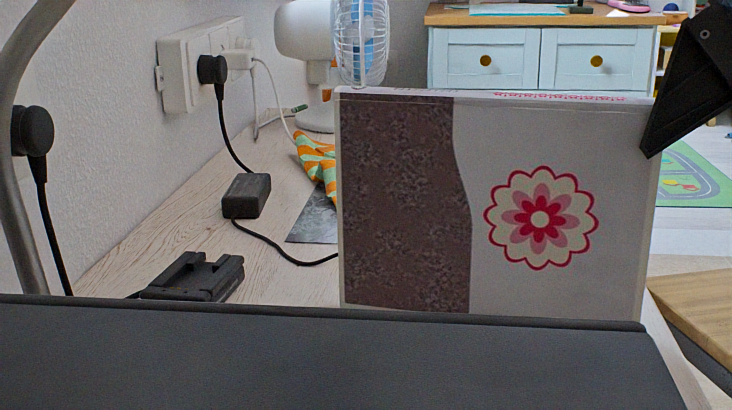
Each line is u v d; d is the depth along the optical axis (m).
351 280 0.633
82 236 0.730
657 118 0.518
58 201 0.683
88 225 0.741
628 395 0.160
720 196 3.083
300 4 1.208
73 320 0.196
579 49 1.939
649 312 0.634
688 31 0.502
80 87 0.718
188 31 0.961
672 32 4.395
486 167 0.566
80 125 0.720
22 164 0.562
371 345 0.182
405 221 0.600
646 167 0.534
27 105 0.566
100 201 0.765
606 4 2.185
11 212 0.330
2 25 0.591
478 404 0.158
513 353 0.177
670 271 2.422
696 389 0.526
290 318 0.195
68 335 0.188
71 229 0.708
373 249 0.617
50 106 0.665
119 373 0.171
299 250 0.770
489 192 0.572
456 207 0.584
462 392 0.162
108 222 0.785
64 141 0.691
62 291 0.695
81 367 0.174
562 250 0.572
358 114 0.579
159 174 0.919
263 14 1.397
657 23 1.875
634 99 0.526
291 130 1.252
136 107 0.846
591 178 0.547
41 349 0.182
